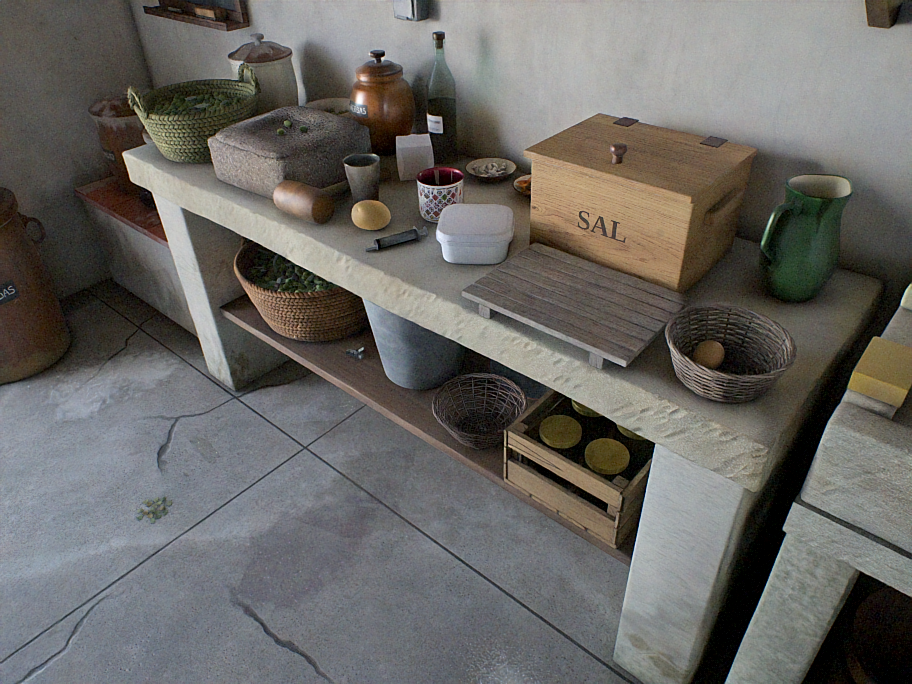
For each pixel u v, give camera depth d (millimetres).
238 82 1896
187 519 1856
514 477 1463
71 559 1763
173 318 2603
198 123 1698
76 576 1722
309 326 1874
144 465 2022
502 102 1633
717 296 1207
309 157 1542
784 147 1256
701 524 1119
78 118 2579
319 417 2166
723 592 1277
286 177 1511
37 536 1826
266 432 2119
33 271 2275
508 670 1494
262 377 2336
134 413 2209
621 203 1178
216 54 2342
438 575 1691
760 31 1191
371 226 1426
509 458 1451
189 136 1720
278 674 1503
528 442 1371
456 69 1679
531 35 1496
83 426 2167
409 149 1604
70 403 2259
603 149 1228
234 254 2066
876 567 920
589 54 1426
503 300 1153
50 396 2291
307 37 1991
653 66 1347
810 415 1280
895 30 1065
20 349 2302
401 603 1633
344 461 2010
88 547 1792
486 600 1632
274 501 1897
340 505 1878
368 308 1640
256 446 2071
